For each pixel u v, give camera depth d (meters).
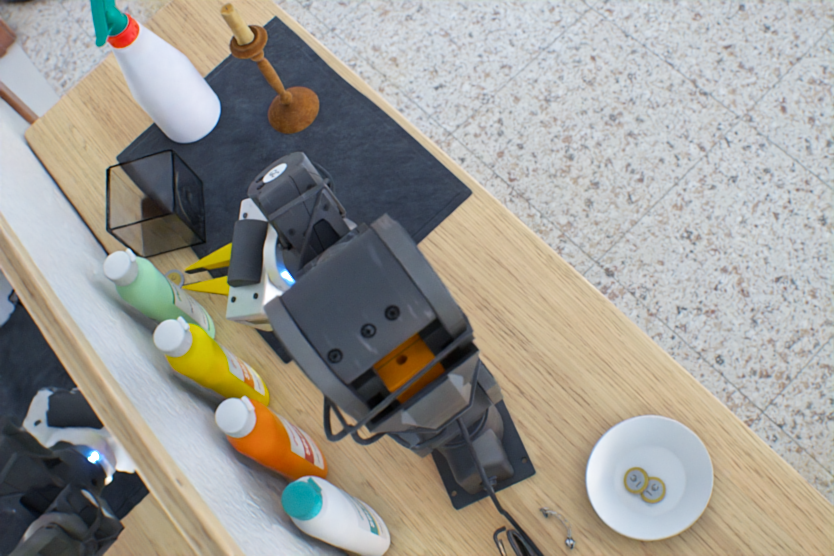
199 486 0.641
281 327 0.495
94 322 0.756
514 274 0.953
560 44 2.005
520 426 0.890
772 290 1.697
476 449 0.811
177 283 1.030
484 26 2.065
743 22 1.932
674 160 1.842
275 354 0.974
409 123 1.051
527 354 0.917
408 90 2.040
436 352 0.564
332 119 1.072
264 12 1.162
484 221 0.984
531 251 0.959
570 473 0.862
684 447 0.834
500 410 0.895
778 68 1.872
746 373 1.648
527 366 0.912
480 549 0.852
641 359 0.891
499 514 0.861
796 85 1.849
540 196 1.874
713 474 0.833
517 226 0.973
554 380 0.901
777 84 1.859
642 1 2.005
